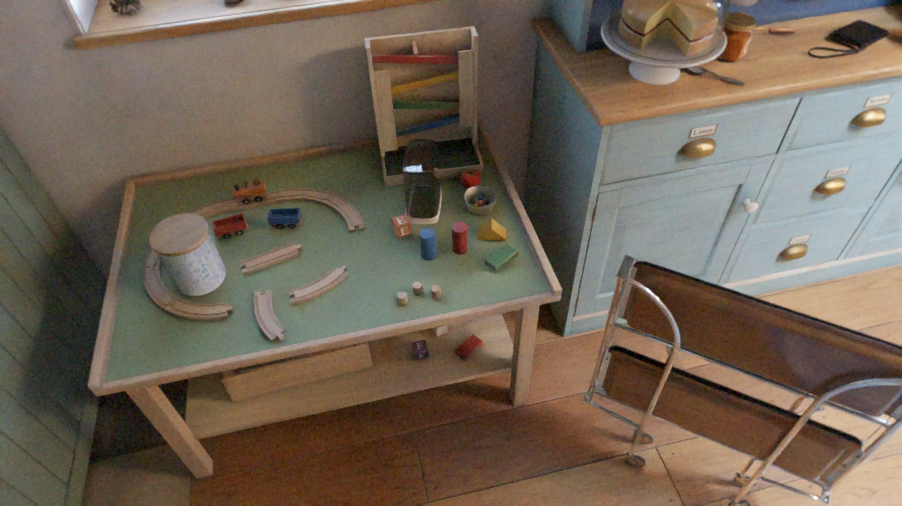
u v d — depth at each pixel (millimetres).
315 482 1725
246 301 1453
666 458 1739
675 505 1651
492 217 1617
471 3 1613
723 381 1898
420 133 1759
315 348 1372
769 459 1404
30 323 1520
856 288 2125
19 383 1427
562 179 1743
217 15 1492
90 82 1536
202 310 1424
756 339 1205
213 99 1644
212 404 1713
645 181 1575
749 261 1952
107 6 1544
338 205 1651
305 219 1636
